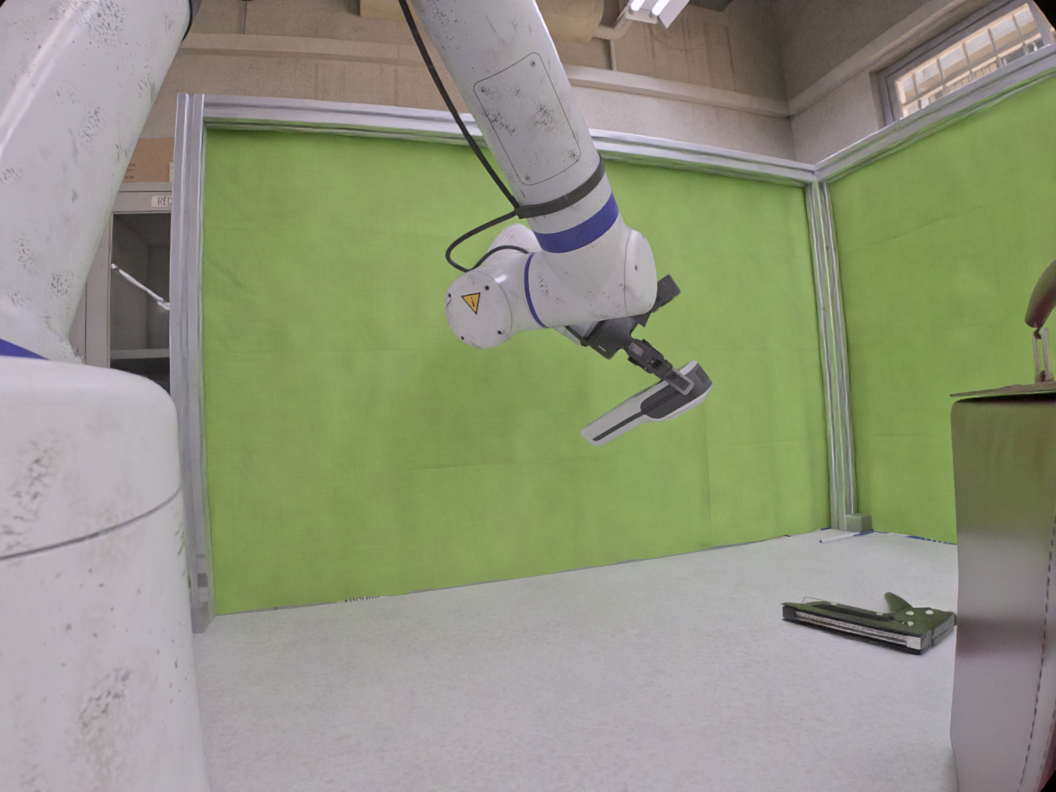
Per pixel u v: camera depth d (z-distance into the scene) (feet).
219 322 2.785
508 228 2.682
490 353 3.225
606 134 3.362
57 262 0.860
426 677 1.951
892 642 1.887
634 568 3.254
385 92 6.312
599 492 3.368
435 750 1.478
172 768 0.426
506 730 1.572
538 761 1.406
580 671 1.942
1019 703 0.553
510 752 1.456
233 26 5.860
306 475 2.884
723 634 2.181
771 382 3.883
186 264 2.632
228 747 1.481
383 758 1.442
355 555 2.962
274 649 2.239
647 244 2.172
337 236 3.012
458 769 1.384
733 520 3.713
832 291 3.868
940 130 3.093
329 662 2.102
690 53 7.522
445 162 3.220
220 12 5.823
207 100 2.663
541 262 2.208
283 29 6.016
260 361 2.855
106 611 0.378
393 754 1.461
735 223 3.818
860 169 3.700
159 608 0.442
